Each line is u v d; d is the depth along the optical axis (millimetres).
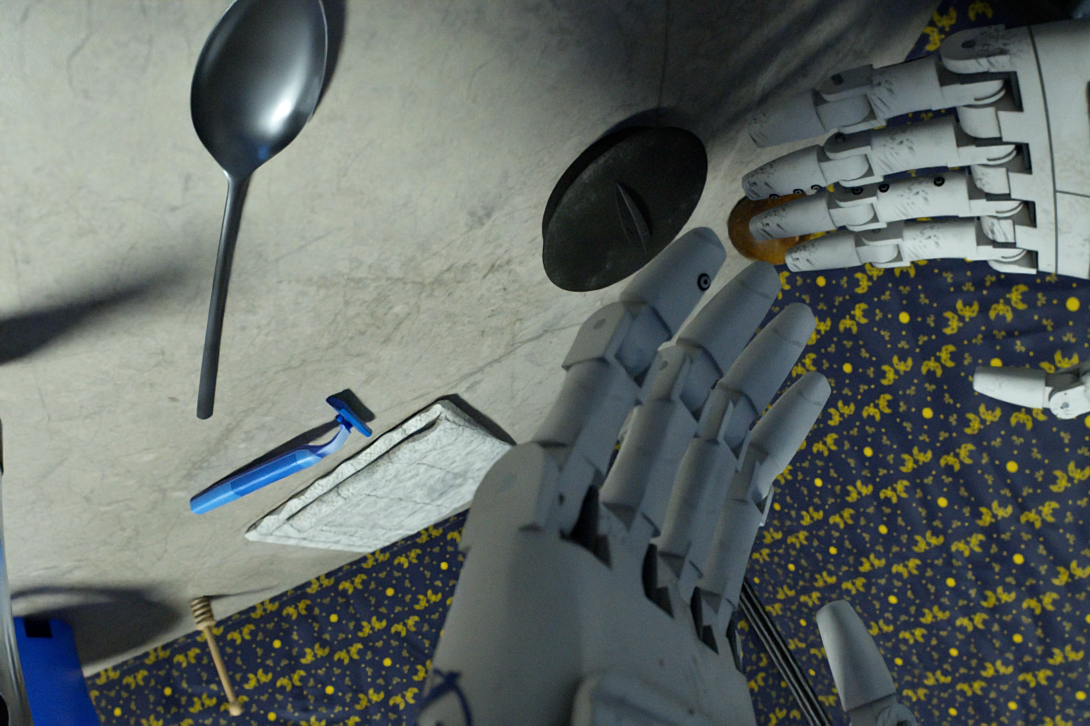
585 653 53
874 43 193
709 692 74
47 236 104
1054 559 231
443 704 53
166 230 129
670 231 246
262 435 248
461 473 409
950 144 92
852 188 131
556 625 55
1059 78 53
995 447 260
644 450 93
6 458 153
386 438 314
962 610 312
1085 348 184
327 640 478
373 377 258
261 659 456
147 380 173
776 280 103
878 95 94
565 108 167
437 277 217
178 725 408
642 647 63
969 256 118
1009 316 225
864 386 347
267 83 108
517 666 52
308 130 128
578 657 53
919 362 297
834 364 366
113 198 110
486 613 58
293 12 91
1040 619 246
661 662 65
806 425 121
